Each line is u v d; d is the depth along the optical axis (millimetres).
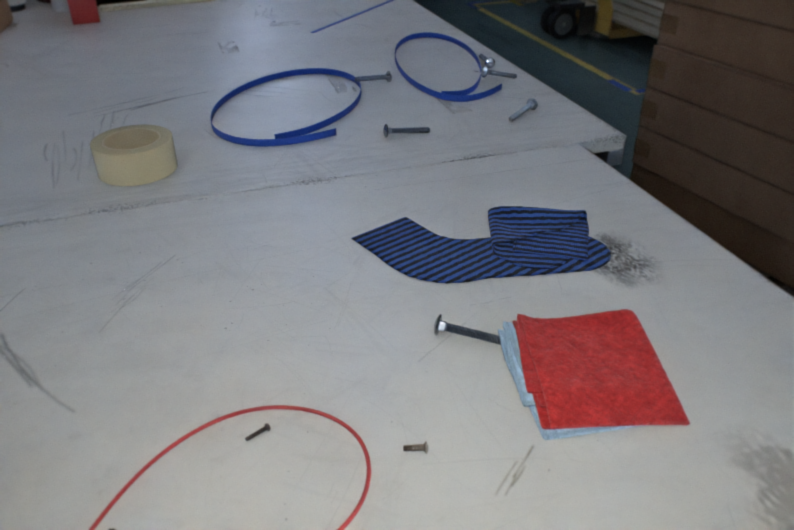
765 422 589
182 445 571
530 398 607
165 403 612
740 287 759
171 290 759
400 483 537
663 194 2054
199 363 657
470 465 552
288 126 1163
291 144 1099
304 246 836
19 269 796
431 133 1135
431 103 1254
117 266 800
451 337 688
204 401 614
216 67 1443
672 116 1932
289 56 1508
